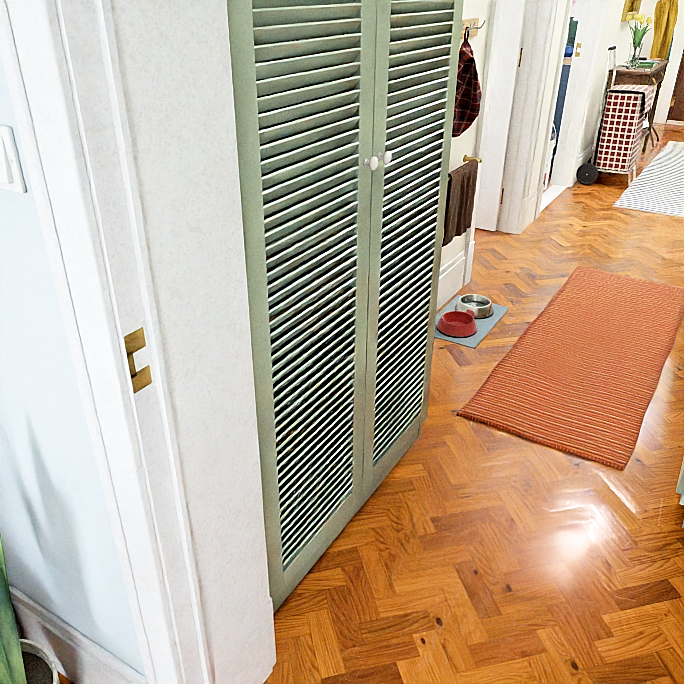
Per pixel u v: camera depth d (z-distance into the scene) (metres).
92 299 0.818
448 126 1.763
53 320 0.917
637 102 4.754
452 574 1.799
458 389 2.602
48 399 1.025
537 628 1.652
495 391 2.570
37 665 1.324
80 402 0.976
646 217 4.484
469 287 3.454
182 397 0.986
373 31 1.309
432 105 1.639
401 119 1.530
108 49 0.703
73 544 1.217
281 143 1.146
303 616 1.677
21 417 1.103
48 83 0.690
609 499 2.062
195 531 1.111
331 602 1.715
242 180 1.082
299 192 1.235
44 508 1.216
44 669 1.316
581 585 1.770
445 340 2.951
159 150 0.818
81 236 0.774
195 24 0.814
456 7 1.609
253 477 1.230
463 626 1.655
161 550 1.043
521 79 3.759
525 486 2.111
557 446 2.275
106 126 0.741
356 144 1.367
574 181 5.196
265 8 1.022
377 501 2.045
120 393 0.880
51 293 0.890
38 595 1.437
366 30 1.285
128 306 0.843
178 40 0.797
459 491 2.088
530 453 2.257
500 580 1.782
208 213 0.927
